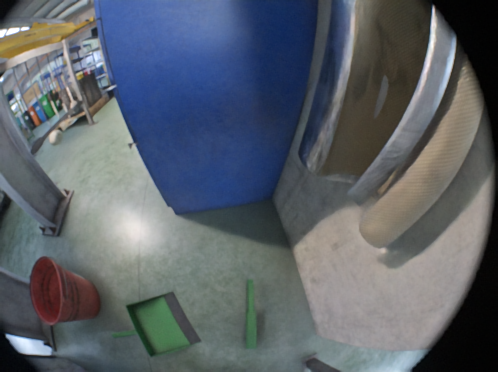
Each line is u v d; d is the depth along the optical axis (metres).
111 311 0.374
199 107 0.358
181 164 0.488
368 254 0.206
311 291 0.411
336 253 0.313
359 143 0.169
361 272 0.214
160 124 0.371
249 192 0.679
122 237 0.627
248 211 0.729
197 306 0.446
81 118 1.847
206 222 0.696
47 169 1.007
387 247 0.160
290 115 0.414
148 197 0.791
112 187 0.838
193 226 0.682
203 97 0.340
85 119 1.762
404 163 0.085
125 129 1.327
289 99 0.373
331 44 0.131
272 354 0.286
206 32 0.225
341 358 0.178
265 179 0.628
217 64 0.284
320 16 0.183
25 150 0.387
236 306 0.446
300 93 0.361
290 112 0.406
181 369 0.239
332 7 0.093
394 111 0.107
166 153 0.444
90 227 0.644
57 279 0.318
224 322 0.402
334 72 0.146
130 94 0.291
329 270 0.333
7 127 0.227
